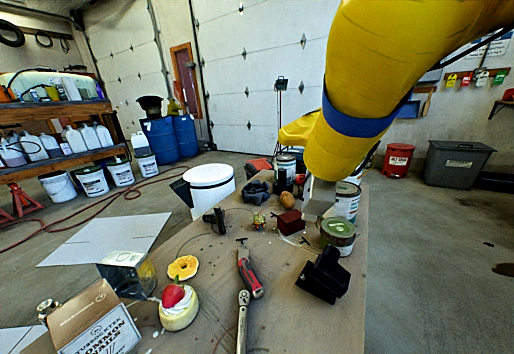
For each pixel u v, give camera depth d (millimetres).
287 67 3005
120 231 1864
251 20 3017
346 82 136
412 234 1575
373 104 134
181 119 3888
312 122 275
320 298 404
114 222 2014
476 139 2271
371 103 135
